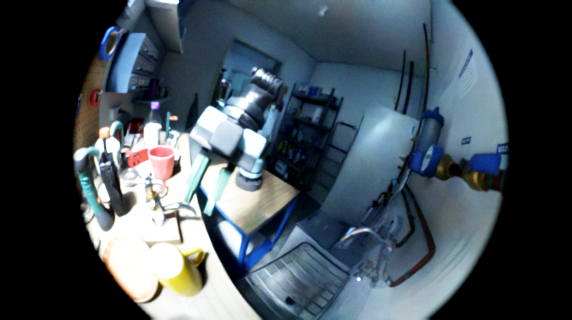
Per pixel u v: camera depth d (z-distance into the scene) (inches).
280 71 72.33
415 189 14.90
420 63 30.44
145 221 5.08
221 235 29.25
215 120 5.69
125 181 6.11
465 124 4.11
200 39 34.81
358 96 67.32
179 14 16.02
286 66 73.42
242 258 17.53
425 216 7.47
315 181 81.21
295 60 75.38
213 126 5.63
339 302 8.34
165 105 37.86
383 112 38.28
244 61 116.79
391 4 13.39
